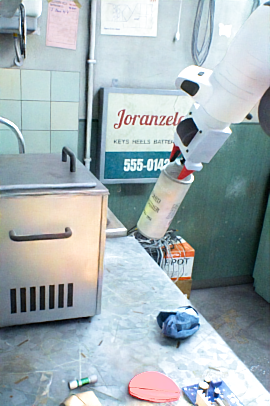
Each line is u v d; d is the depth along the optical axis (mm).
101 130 2039
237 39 579
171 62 2094
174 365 778
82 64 1972
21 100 1948
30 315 842
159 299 1001
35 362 765
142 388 703
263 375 1945
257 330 2289
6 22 1600
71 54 1941
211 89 623
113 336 852
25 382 715
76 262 828
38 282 819
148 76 2086
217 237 2583
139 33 1992
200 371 766
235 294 2655
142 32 1994
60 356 784
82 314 878
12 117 1963
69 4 1858
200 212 2477
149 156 2159
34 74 1922
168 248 2269
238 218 2577
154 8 1972
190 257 2271
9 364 756
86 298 866
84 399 610
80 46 1939
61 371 746
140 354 803
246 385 738
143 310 951
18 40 1853
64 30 1891
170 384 713
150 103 2056
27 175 827
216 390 696
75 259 825
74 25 1896
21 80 1915
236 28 2129
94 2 1860
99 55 1979
